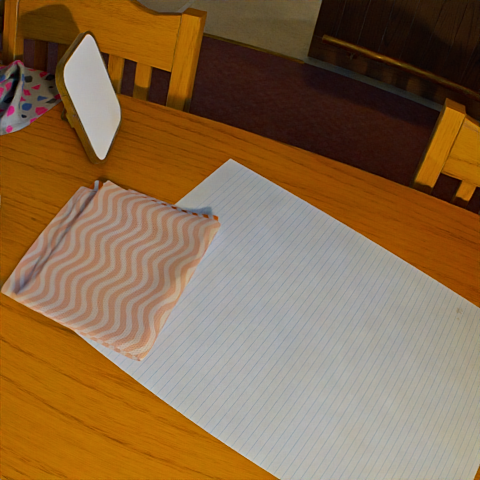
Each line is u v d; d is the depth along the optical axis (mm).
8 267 498
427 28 2115
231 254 557
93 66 592
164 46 741
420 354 510
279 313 518
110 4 718
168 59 753
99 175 603
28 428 396
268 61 2304
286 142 1919
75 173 599
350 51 2123
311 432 439
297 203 624
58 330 464
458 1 1966
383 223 627
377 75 2354
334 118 2080
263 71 2235
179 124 688
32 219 544
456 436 451
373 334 518
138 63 776
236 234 577
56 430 401
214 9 2612
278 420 443
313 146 1931
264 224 593
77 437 401
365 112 2156
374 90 2301
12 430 391
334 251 583
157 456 404
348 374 484
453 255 612
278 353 488
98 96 604
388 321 532
